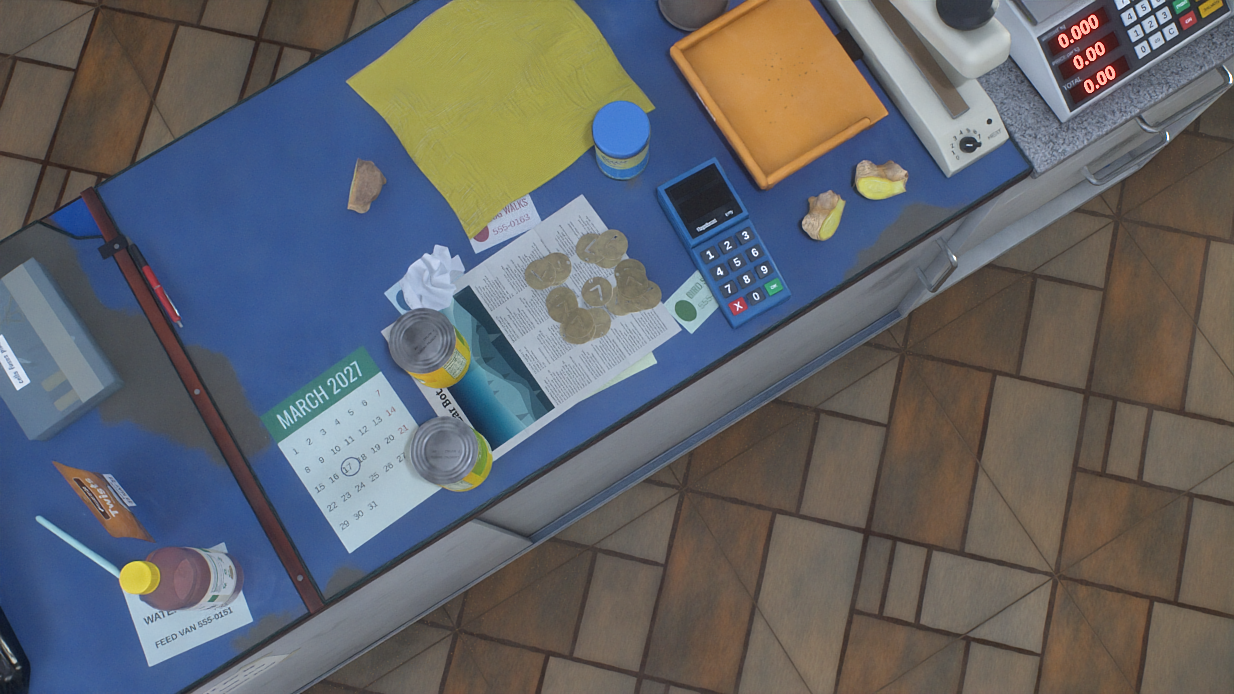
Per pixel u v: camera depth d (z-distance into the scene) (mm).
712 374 1667
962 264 2251
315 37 2533
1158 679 2230
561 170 1487
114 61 2541
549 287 1462
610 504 2328
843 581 2284
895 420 2337
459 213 1482
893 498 2309
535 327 1453
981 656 2249
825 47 1466
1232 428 2310
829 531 2303
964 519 2297
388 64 1523
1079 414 2326
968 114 1430
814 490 2318
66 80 2537
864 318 2096
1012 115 1480
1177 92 1623
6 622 1406
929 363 2355
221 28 2545
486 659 2283
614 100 1503
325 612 1508
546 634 2287
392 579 1580
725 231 1426
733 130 1436
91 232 1505
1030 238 2394
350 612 1637
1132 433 2315
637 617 2286
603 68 1511
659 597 2292
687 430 2104
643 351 1443
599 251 1463
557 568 2309
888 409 2342
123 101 2523
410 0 2541
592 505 2194
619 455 1885
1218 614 2247
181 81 2526
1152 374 2335
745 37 1473
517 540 1996
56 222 1509
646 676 2266
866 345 2367
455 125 1505
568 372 1442
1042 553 2280
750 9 1471
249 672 1602
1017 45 1450
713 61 1468
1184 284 2365
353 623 1760
